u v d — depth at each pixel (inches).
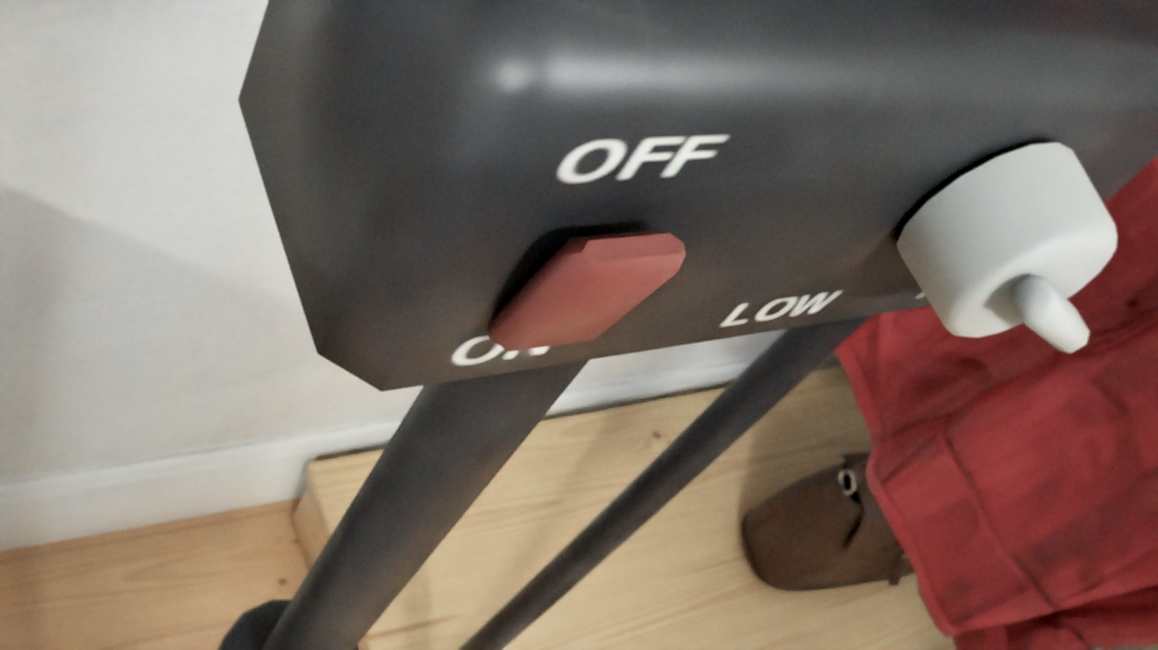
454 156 3.63
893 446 31.92
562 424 57.34
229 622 51.00
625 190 3.96
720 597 55.66
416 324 4.25
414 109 3.64
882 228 5.04
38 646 46.97
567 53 3.41
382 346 4.41
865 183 4.60
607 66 3.47
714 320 5.23
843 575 56.42
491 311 4.36
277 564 53.34
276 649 11.22
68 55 27.51
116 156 31.40
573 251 3.86
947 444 29.45
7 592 47.58
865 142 4.30
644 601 53.94
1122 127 5.08
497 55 3.40
